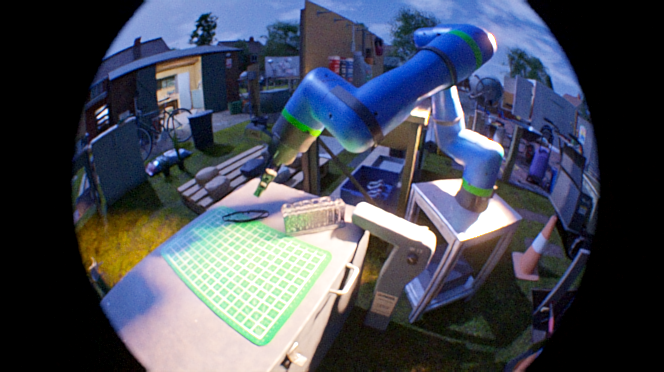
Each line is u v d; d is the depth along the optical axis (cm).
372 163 185.0
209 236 55.5
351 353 74.5
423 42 52.7
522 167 266.0
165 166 212.4
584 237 73.6
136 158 182.0
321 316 47.8
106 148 131.2
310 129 46.3
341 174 222.7
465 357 62.1
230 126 408.9
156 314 29.3
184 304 34.8
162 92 608.4
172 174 219.7
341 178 215.1
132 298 29.4
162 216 149.1
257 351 29.4
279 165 56.2
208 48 531.0
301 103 43.2
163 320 28.8
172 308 32.7
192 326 30.5
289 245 55.2
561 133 460.7
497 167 58.8
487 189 63.2
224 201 72.0
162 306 32.0
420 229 56.7
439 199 75.1
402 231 55.1
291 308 38.9
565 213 98.8
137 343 18.3
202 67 488.0
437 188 82.1
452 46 34.6
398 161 197.2
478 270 110.4
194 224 59.4
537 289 81.6
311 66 98.6
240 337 31.4
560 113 430.2
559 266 88.1
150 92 354.2
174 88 657.3
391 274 62.7
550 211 156.1
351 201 135.4
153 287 35.7
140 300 30.3
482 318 79.7
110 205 150.0
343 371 66.3
